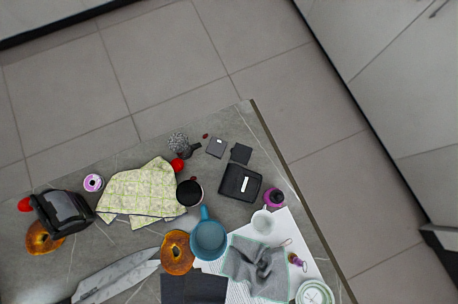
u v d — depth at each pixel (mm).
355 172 1536
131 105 1659
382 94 1329
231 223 597
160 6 1849
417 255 1418
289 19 1809
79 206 550
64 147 1594
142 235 592
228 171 584
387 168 1540
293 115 1630
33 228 571
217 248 575
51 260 581
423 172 1283
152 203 587
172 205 575
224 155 637
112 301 559
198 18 1820
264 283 533
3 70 1733
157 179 570
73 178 627
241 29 1793
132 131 1615
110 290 551
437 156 1171
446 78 995
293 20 1807
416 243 1434
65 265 578
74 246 588
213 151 631
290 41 1765
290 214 600
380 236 1445
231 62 1729
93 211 607
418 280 1387
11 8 1512
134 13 1836
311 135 1596
